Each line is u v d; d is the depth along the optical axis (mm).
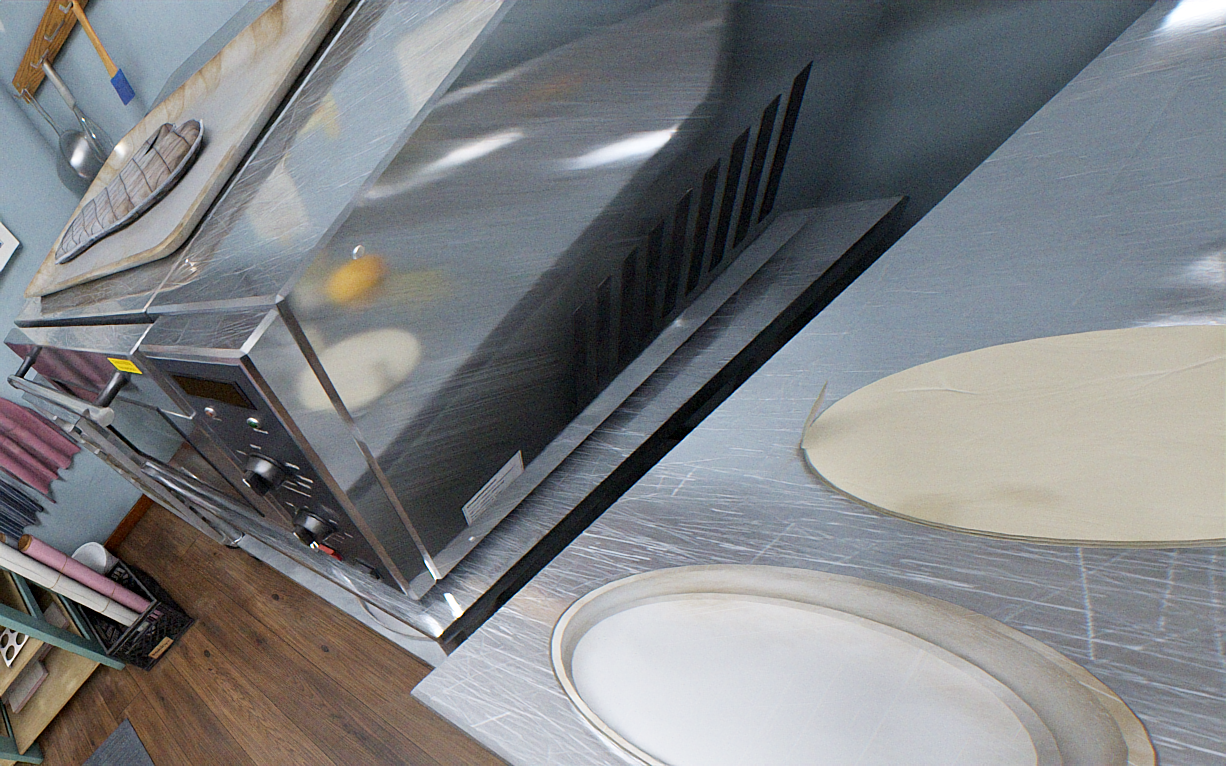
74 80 976
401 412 342
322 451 331
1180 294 224
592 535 347
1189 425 207
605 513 347
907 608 225
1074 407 228
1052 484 224
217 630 1471
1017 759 206
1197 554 198
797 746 247
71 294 593
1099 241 245
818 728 245
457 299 304
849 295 303
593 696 310
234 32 551
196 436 490
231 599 1482
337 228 245
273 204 302
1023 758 205
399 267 273
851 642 248
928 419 258
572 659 326
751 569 259
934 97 374
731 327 446
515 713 336
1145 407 216
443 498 429
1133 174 246
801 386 302
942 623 218
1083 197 255
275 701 1226
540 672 336
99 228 564
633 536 330
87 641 1665
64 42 885
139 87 882
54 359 640
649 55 263
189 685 1460
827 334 303
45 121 1165
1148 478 209
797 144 356
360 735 1042
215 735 1315
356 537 446
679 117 296
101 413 457
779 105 326
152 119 616
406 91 247
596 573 336
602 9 238
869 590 230
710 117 306
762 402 311
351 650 1137
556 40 237
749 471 302
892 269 294
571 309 356
